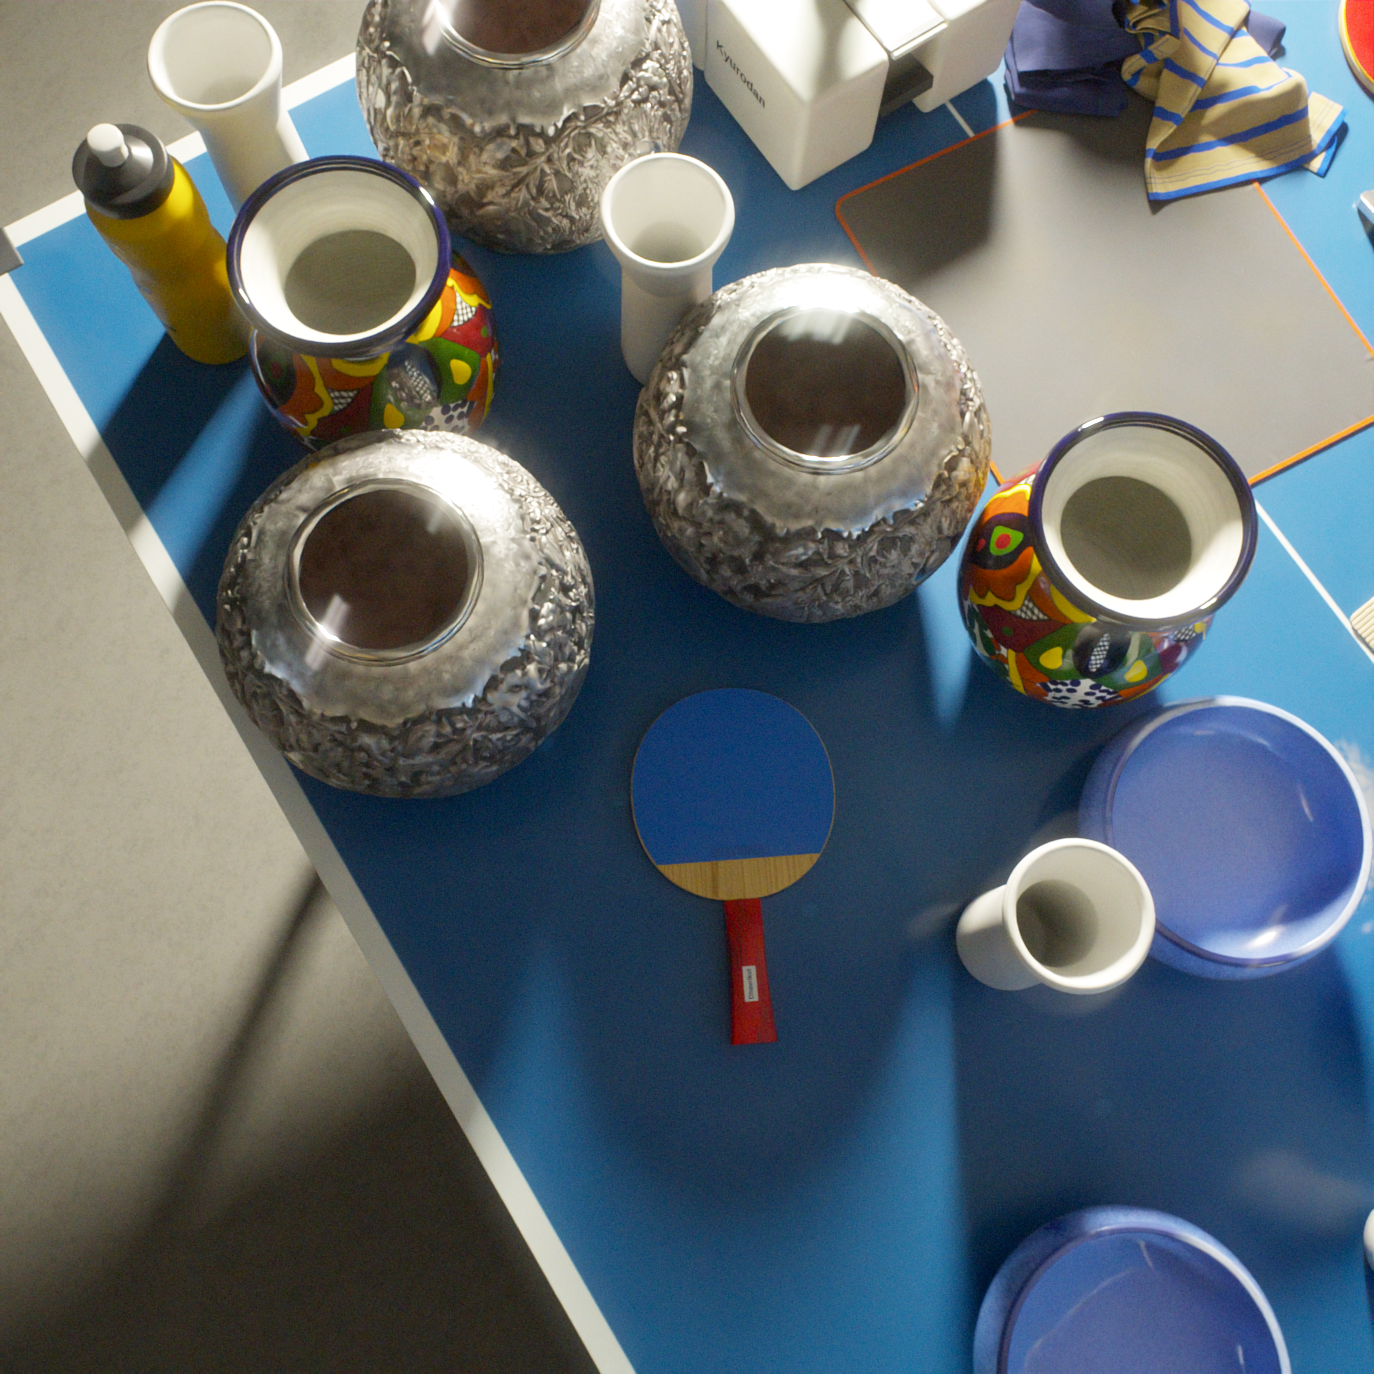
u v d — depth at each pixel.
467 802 1.004
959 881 1.001
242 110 0.918
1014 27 1.157
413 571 1.035
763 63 1.040
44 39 2.027
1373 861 1.014
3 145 1.981
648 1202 0.940
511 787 1.008
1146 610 0.847
